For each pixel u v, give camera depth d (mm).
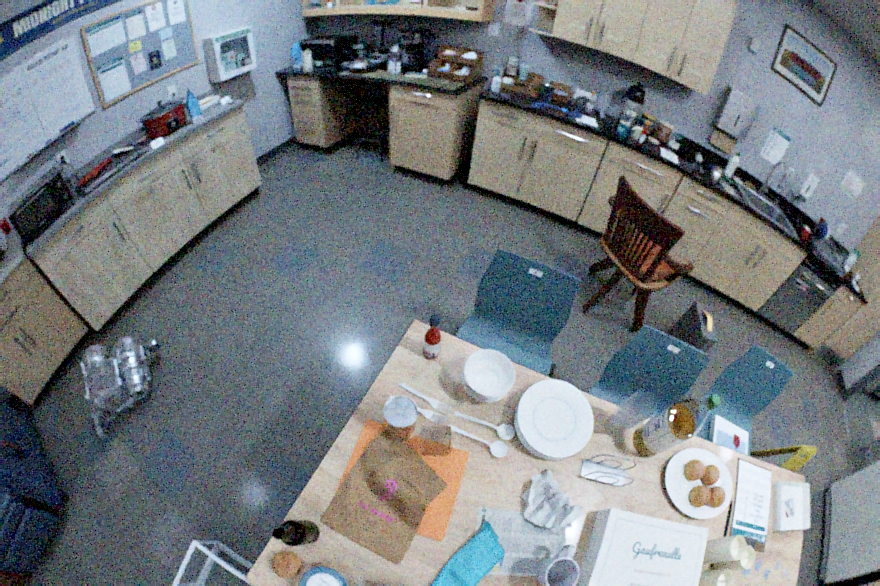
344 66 2580
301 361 1713
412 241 2380
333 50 2516
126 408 1327
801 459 817
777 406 1545
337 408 1563
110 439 1216
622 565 522
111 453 1167
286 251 2249
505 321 1357
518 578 575
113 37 1085
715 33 1170
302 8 2421
